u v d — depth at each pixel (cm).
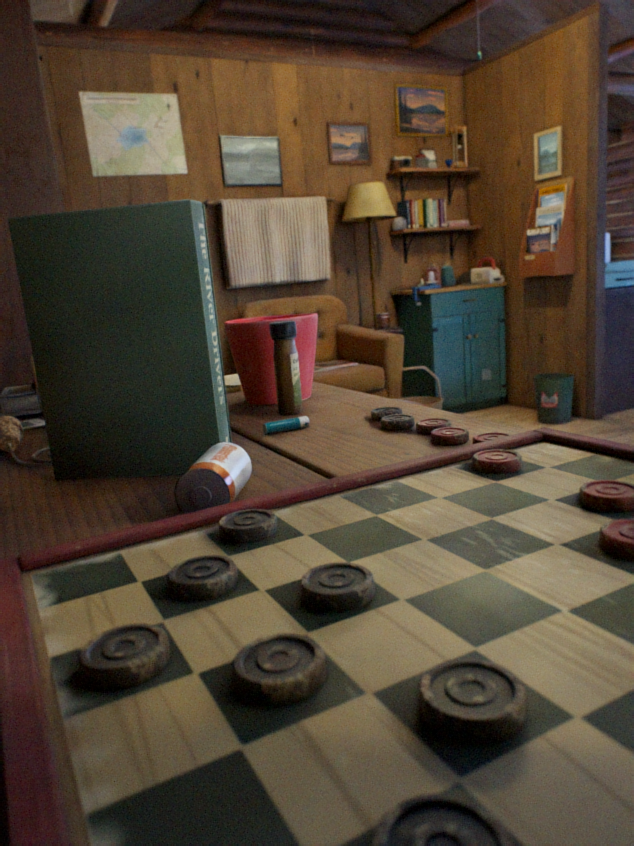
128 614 26.1
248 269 371.5
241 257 367.8
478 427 55.5
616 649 21.0
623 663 20.3
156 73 342.5
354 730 18.3
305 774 16.8
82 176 334.3
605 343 381.6
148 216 44.8
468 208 444.6
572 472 38.8
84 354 47.5
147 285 45.9
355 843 14.6
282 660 20.8
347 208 383.1
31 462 56.7
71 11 460.9
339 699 19.7
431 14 706.7
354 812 15.5
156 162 349.4
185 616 25.5
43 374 48.2
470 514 33.5
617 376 390.8
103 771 17.5
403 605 24.9
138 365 47.3
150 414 48.0
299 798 16.1
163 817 15.8
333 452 51.5
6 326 184.0
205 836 15.2
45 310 47.1
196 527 34.9
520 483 37.6
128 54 335.0
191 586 26.5
